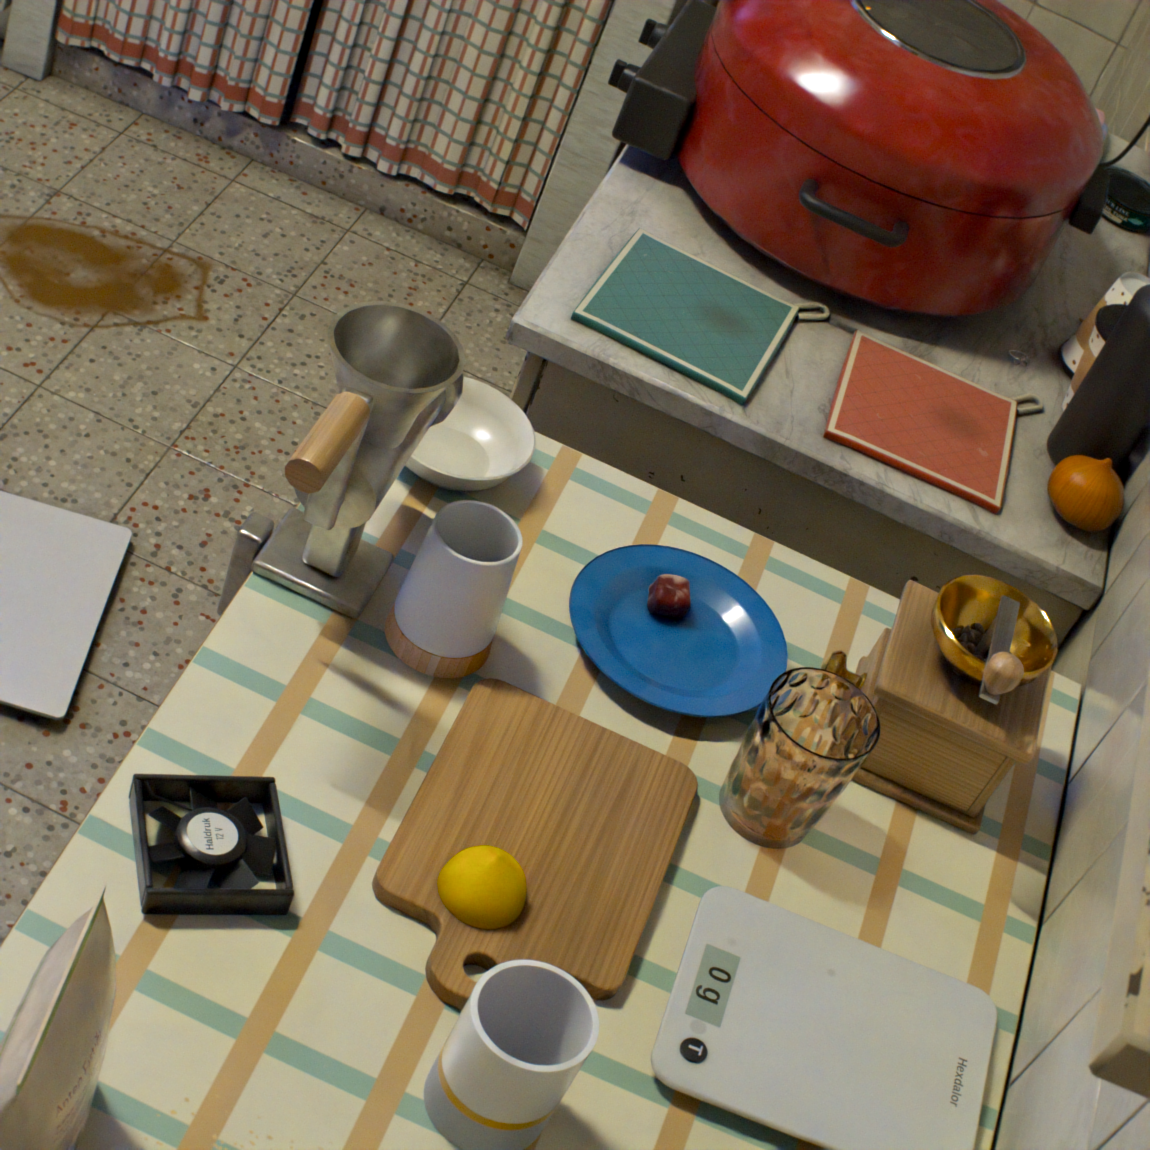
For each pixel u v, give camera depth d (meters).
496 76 2.840
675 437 1.737
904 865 1.394
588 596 1.463
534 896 1.259
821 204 1.727
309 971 1.186
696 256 1.837
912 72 1.739
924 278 1.801
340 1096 1.131
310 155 3.017
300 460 1.164
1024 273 1.860
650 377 1.685
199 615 2.368
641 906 1.279
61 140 2.949
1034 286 1.995
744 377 1.710
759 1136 1.197
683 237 1.853
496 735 1.344
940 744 1.398
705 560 1.527
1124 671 1.485
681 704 1.414
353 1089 1.137
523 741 1.348
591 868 1.289
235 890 1.181
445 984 1.191
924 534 1.719
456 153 2.927
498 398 1.563
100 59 3.017
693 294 1.775
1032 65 1.830
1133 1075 0.485
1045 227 1.814
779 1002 1.254
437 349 1.312
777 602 1.548
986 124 1.728
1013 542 1.680
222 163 3.026
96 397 2.576
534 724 1.362
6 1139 0.913
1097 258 2.083
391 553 1.442
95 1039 0.953
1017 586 1.722
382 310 1.309
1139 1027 0.479
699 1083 1.191
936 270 1.795
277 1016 1.156
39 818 2.093
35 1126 0.907
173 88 3.013
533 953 1.227
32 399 2.537
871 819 1.416
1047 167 1.757
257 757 1.289
